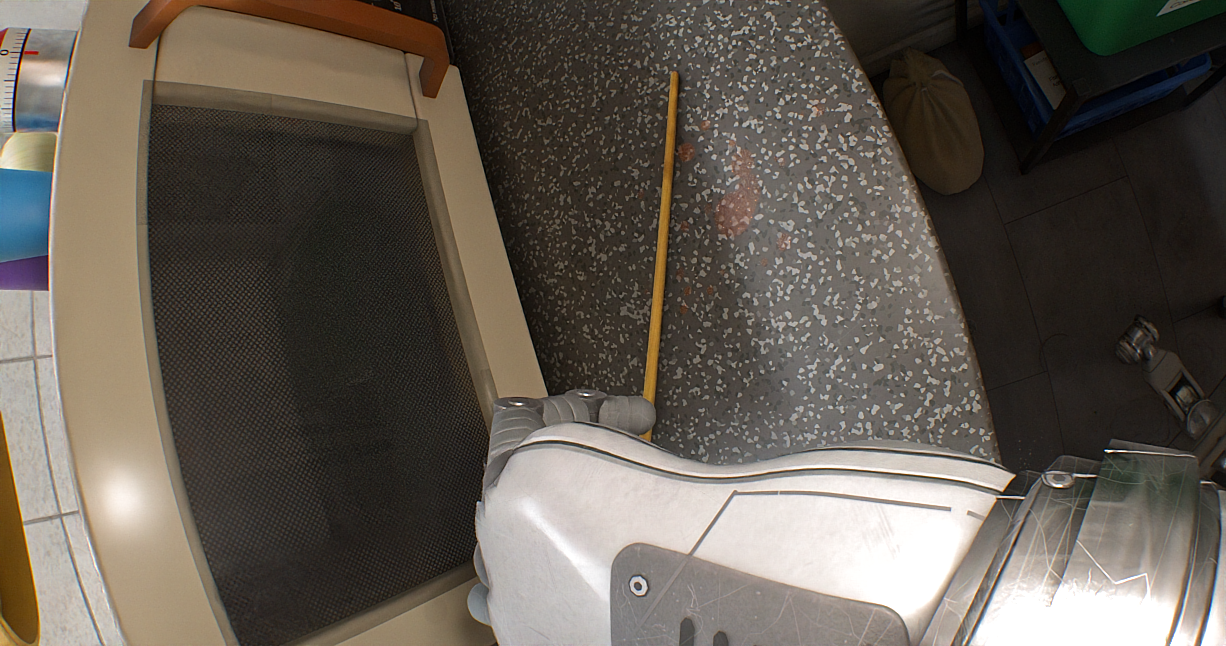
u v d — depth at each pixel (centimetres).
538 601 8.1
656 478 7.6
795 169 23.6
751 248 25.2
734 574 6.0
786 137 23.6
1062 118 48.0
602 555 7.2
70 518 30.3
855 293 22.5
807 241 23.6
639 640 6.7
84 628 27.3
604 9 28.5
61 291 12.4
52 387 32.2
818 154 22.8
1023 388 86.5
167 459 14.3
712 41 25.1
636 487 7.5
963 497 5.2
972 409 19.8
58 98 17.1
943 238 94.1
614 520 7.3
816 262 23.4
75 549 29.6
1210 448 45.9
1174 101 58.5
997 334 89.2
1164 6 25.6
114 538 11.8
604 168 29.5
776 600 5.6
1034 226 83.0
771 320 24.9
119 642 29.6
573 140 30.6
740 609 5.8
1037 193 81.9
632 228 28.8
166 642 11.9
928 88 63.3
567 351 32.1
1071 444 80.6
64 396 11.8
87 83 13.8
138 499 13.0
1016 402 87.5
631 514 7.3
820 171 22.9
